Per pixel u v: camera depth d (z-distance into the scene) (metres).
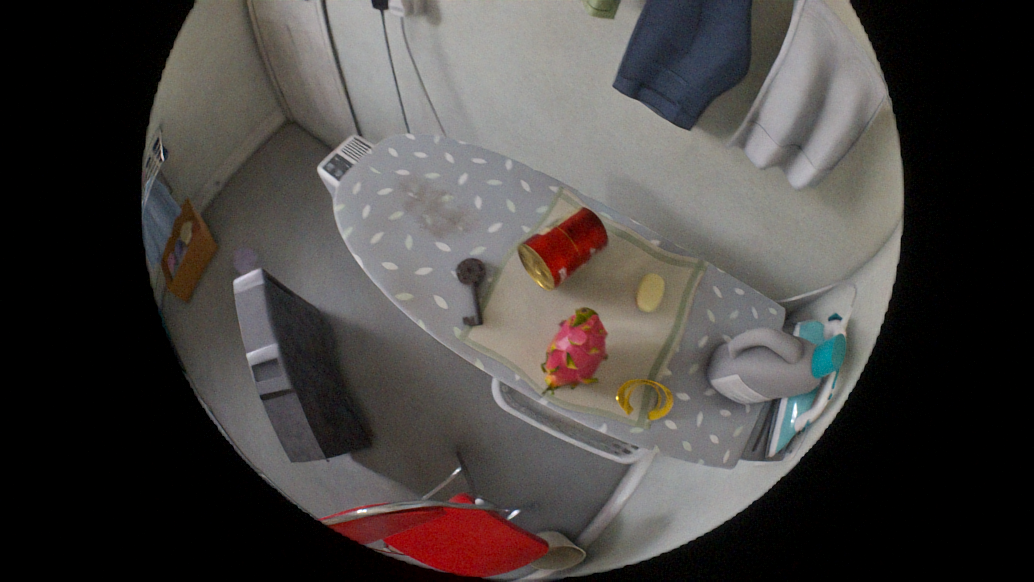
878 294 0.331
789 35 0.284
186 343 0.883
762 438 0.369
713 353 0.455
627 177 0.744
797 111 0.326
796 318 0.688
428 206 0.560
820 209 0.485
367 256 0.498
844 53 0.231
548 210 0.581
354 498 0.780
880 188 0.335
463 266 0.503
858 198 0.398
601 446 0.976
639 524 0.616
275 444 0.816
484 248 0.531
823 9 0.216
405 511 0.351
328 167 1.032
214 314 1.070
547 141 0.798
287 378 0.665
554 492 0.934
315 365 0.895
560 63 0.618
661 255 0.555
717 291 0.526
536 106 0.734
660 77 0.443
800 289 0.649
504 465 0.992
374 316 1.258
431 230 0.537
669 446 0.375
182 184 1.114
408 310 0.462
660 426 0.395
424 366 1.179
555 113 0.721
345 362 1.131
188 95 0.948
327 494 0.745
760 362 0.338
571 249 0.457
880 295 0.316
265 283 0.803
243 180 1.510
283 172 1.574
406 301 0.469
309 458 0.551
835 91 0.279
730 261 0.741
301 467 0.794
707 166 0.600
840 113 0.282
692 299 0.514
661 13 0.367
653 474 0.839
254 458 0.677
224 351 0.988
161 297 0.896
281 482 0.661
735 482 0.441
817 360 0.267
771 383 0.317
